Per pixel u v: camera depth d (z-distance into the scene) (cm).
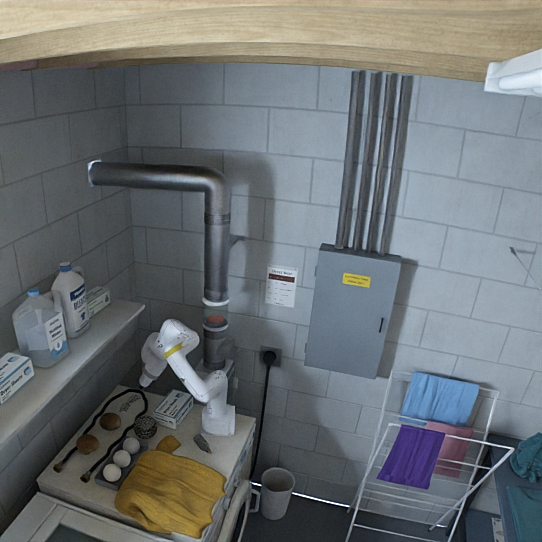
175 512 155.0
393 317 205.1
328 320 207.6
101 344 168.5
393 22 64.3
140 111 200.2
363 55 99.7
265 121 183.0
